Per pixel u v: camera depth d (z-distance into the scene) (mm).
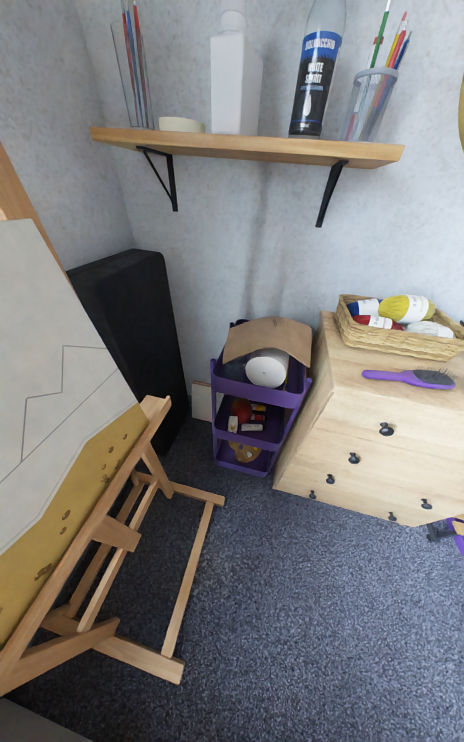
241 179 611
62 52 469
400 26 373
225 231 712
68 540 315
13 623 254
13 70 401
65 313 267
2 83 391
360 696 677
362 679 703
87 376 310
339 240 655
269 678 693
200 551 889
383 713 658
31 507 257
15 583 251
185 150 505
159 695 656
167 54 492
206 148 448
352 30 419
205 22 451
